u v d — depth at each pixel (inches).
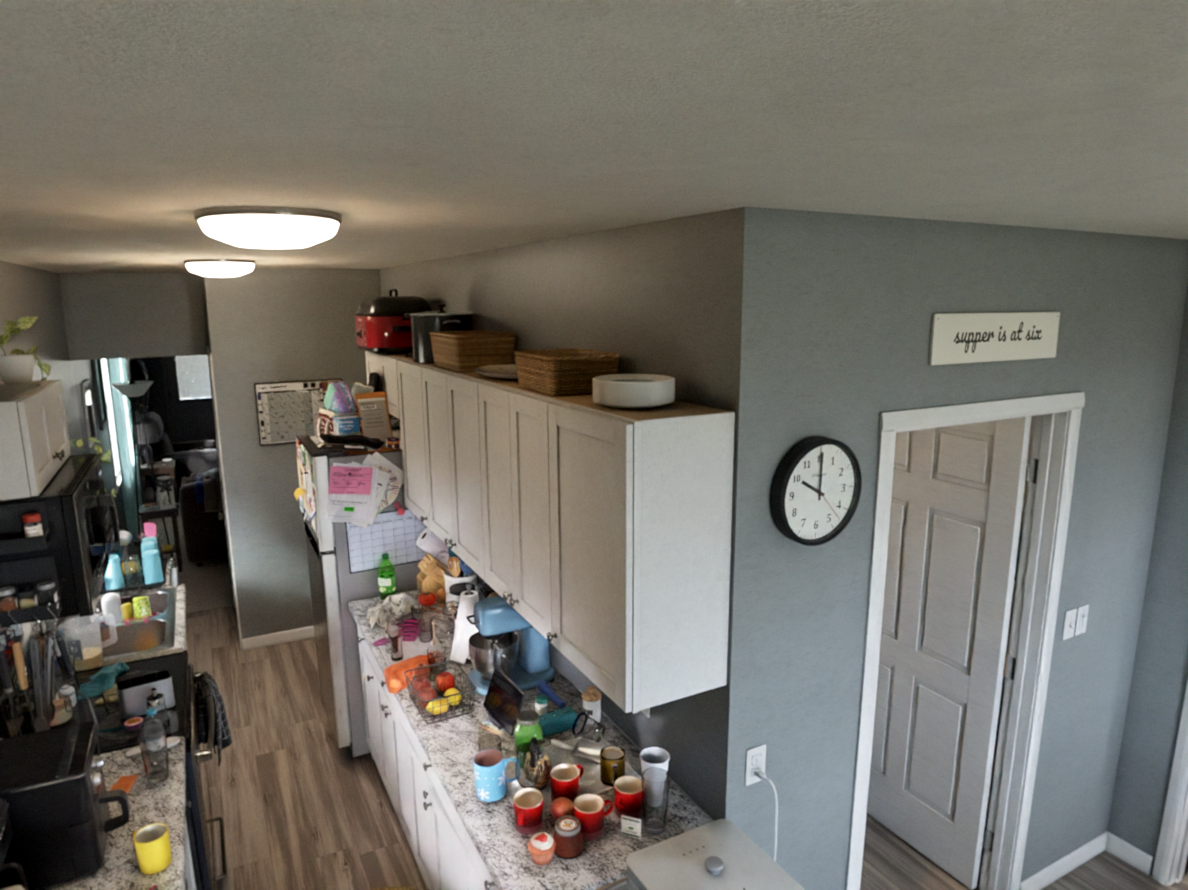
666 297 86.00
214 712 128.09
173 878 78.61
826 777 92.48
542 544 91.95
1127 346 107.53
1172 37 24.56
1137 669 124.26
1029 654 111.49
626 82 30.41
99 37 24.12
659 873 72.84
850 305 81.02
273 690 188.94
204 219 70.21
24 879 71.51
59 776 75.68
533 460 92.71
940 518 121.35
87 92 30.44
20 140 38.99
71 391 207.95
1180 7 21.95
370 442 149.84
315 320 205.32
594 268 100.39
